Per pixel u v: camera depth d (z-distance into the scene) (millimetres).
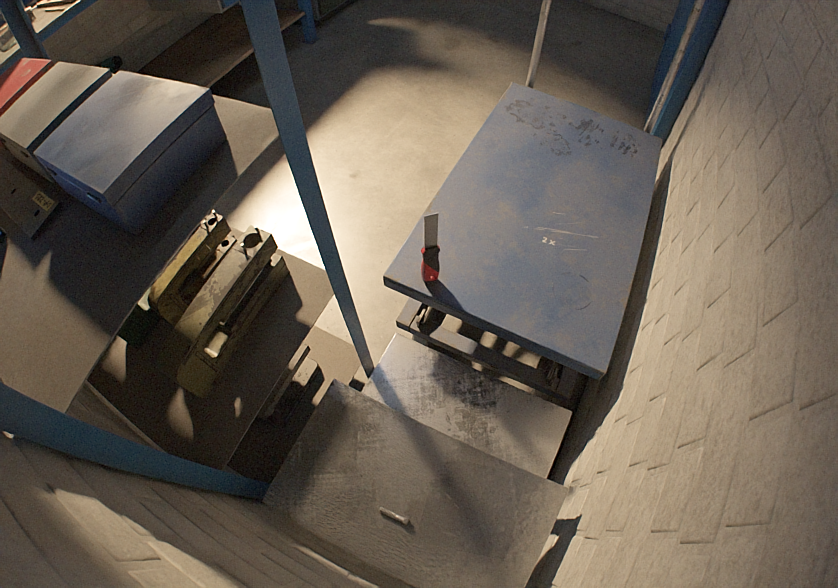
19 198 428
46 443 284
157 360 605
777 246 409
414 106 1810
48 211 412
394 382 1006
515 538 648
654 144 1157
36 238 402
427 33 2140
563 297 908
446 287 918
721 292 537
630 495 543
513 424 959
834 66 319
